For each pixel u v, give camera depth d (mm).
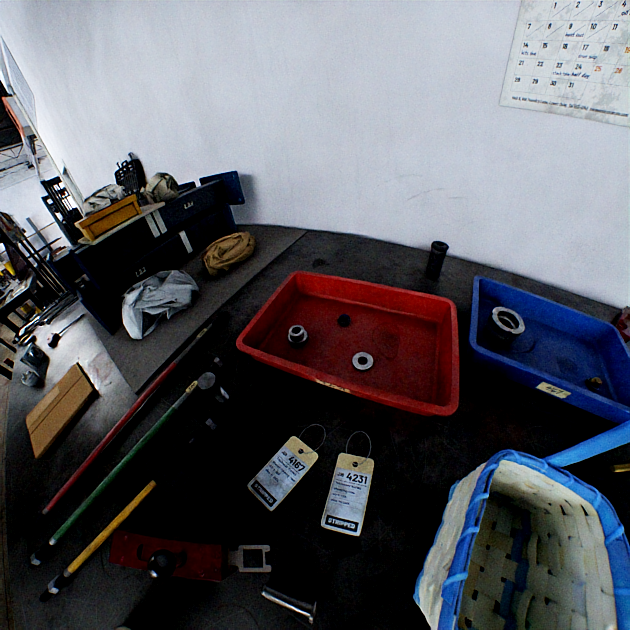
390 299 418
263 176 785
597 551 70
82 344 497
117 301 550
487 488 117
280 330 435
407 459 240
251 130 657
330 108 495
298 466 254
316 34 352
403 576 143
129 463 260
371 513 200
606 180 242
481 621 93
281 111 561
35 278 1787
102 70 674
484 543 144
